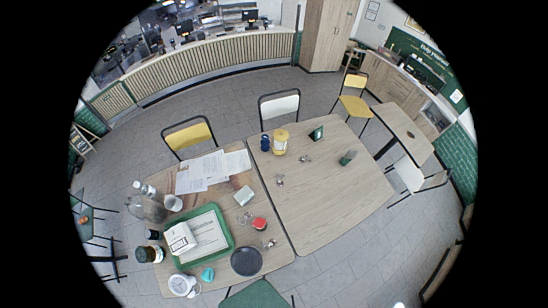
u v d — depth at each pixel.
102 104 1.464
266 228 0.644
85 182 1.363
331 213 0.681
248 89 2.373
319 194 0.729
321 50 2.224
